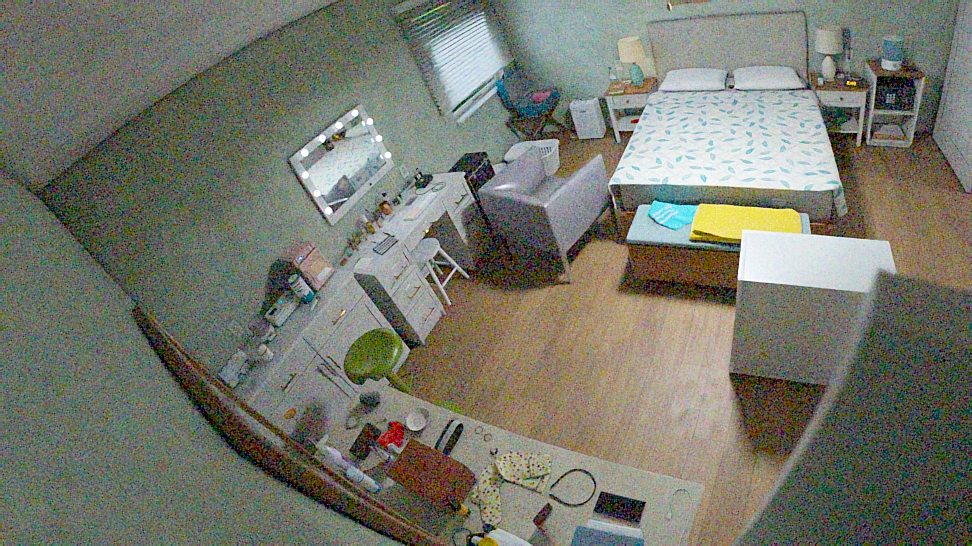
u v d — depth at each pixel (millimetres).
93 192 1565
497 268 3563
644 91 3830
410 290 3002
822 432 198
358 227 3077
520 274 3404
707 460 1824
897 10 2271
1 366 96
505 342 2929
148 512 107
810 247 1613
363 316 2710
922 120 2706
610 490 1157
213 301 2231
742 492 1628
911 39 2343
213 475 228
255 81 2286
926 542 195
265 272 2534
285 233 2639
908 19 2260
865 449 179
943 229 2039
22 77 399
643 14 3591
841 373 175
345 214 3049
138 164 1757
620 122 4450
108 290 859
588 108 4420
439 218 3359
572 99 4736
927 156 2546
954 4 1963
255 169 2395
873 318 134
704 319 2454
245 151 2317
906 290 134
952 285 1761
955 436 127
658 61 3830
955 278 1777
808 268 1542
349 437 1658
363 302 2693
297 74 2535
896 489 177
